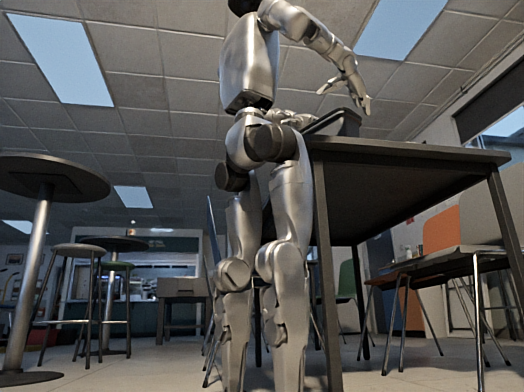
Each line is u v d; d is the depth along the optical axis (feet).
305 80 11.791
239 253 3.114
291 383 2.146
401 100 13.067
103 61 10.594
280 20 2.684
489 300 10.820
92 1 8.637
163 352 9.950
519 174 4.422
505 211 3.501
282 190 2.583
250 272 3.061
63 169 5.703
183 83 11.714
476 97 11.376
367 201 4.781
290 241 2.512
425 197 4.706
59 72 10.895
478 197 5.048
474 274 3.427
